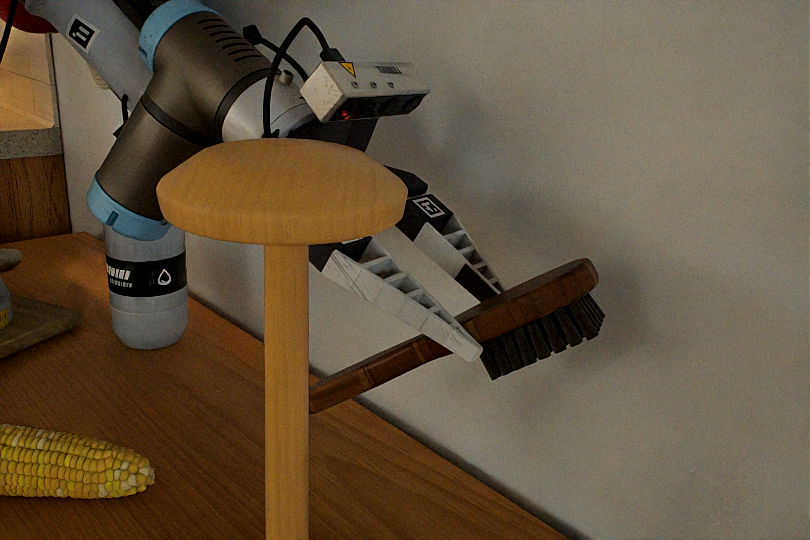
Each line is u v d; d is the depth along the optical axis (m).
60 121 1.166
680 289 0.451
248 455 0.603
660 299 0.462
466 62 0.542
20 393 0.678
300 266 0.344
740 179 0.413
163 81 0.518
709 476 0.461
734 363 0.435
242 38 0.526
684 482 0.474
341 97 0.427
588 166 0.482
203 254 0.900
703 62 0.417
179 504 0.543
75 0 0.611
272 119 0.484
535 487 0.569
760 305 0.418
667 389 0.471
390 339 0.666
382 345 0.676
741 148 0.410
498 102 0.527
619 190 0.469
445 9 0.547
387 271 0.452
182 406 0.668
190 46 0.509
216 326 0.828
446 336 0.430
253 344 0.790
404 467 0.597
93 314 0.844
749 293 0.421
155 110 0.522
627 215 0.468
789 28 0.382
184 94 0.514
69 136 1.150
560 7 0.476
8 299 0.778
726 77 0.409
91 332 0.800
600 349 0.502
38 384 0.694
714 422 0.452
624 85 0.454
